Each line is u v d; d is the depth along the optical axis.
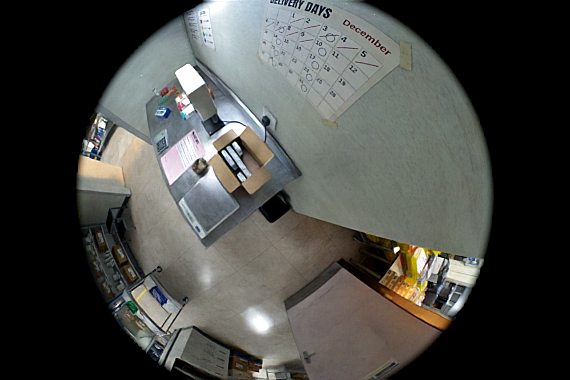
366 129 0.193
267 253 1.498
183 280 1.269
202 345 0.869
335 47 0.102
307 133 0.364
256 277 1.460
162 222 1.267
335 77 0.157
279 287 1.501
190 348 0.621
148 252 1.167
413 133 0.114
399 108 0.110
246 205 0.652
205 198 0.566
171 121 0.577
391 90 0.100
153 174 1.254
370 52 0.073
